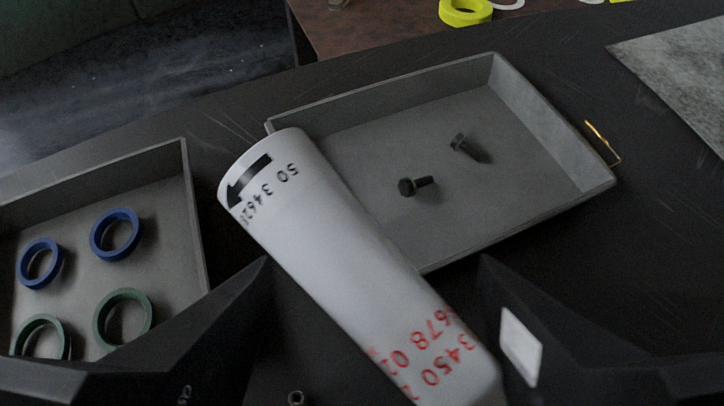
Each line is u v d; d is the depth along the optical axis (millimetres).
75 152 302
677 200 251
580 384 69
